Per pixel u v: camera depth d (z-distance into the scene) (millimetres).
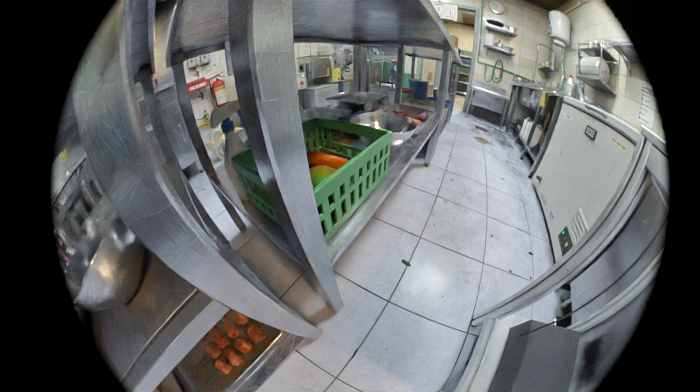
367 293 580
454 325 456
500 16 1323
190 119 386
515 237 724
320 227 234
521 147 1760
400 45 849
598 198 291
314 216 213
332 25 498
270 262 657
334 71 2171
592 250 107
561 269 173
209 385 140
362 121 679
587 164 397
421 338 438
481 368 230
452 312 497
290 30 90
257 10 61
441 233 785
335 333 462
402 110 1000
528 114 2064
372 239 769
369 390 304
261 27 72
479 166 1275
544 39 1054
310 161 399
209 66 1191
